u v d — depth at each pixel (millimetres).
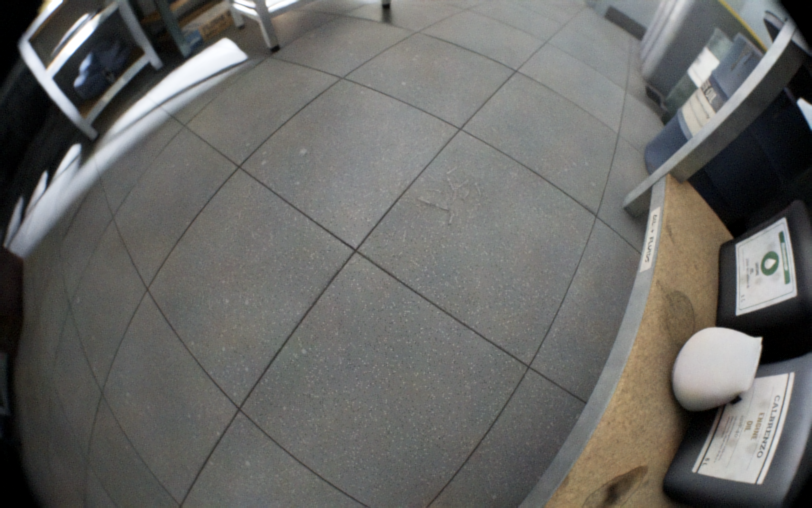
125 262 379
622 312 383
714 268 264
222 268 386
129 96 580
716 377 141
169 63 625
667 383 215
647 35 688
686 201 297
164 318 354
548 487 204
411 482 303
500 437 326
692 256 267
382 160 451
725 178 279
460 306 381
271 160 449
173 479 262
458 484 303
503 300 385
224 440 303
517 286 392
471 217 424
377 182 437
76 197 433
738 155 227
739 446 93
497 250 408
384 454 316
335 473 303
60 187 453
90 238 392
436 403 340
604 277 401
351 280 388
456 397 343
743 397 129
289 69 542
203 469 281
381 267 396
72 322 321
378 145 462
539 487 215
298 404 332
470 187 440
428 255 403
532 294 389
